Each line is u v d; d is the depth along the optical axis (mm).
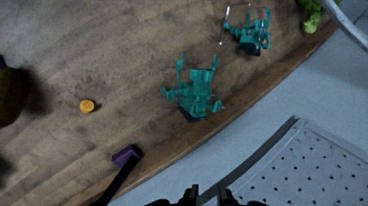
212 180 235
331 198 123
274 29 362
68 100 202
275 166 196
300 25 421
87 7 163
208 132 304
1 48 116
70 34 167
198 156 288
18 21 118
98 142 259
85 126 234
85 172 269
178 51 263
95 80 214
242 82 384
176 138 325
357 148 144
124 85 242
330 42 429
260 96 337
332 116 222
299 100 293
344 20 180
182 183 250
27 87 158
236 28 301
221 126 309
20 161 183
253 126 294
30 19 127
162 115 307
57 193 250
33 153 195
